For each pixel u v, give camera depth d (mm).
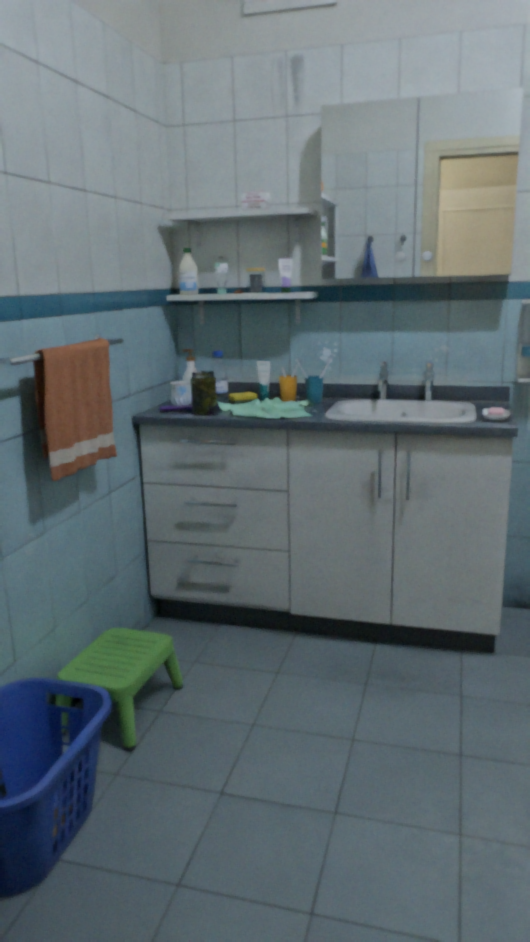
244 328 2858
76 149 2118
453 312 2632
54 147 2005
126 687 2018
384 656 2514
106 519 2413
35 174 1923
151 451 2606
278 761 1979
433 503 2377
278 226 2720
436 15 2410
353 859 1640
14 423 1885
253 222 2741
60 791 1595
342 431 2396
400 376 2743
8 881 1539
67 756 1570
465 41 2401
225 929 1471
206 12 2600
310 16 2513
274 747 2039
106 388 2176
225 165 2714
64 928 1481
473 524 2360
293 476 2485
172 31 2648
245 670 2447
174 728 2136
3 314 1818
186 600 2753
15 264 1860
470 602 2431
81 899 1550
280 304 2795
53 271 2030
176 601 2814
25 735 1874
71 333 2139
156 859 1653
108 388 2187
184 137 2730
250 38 2583
